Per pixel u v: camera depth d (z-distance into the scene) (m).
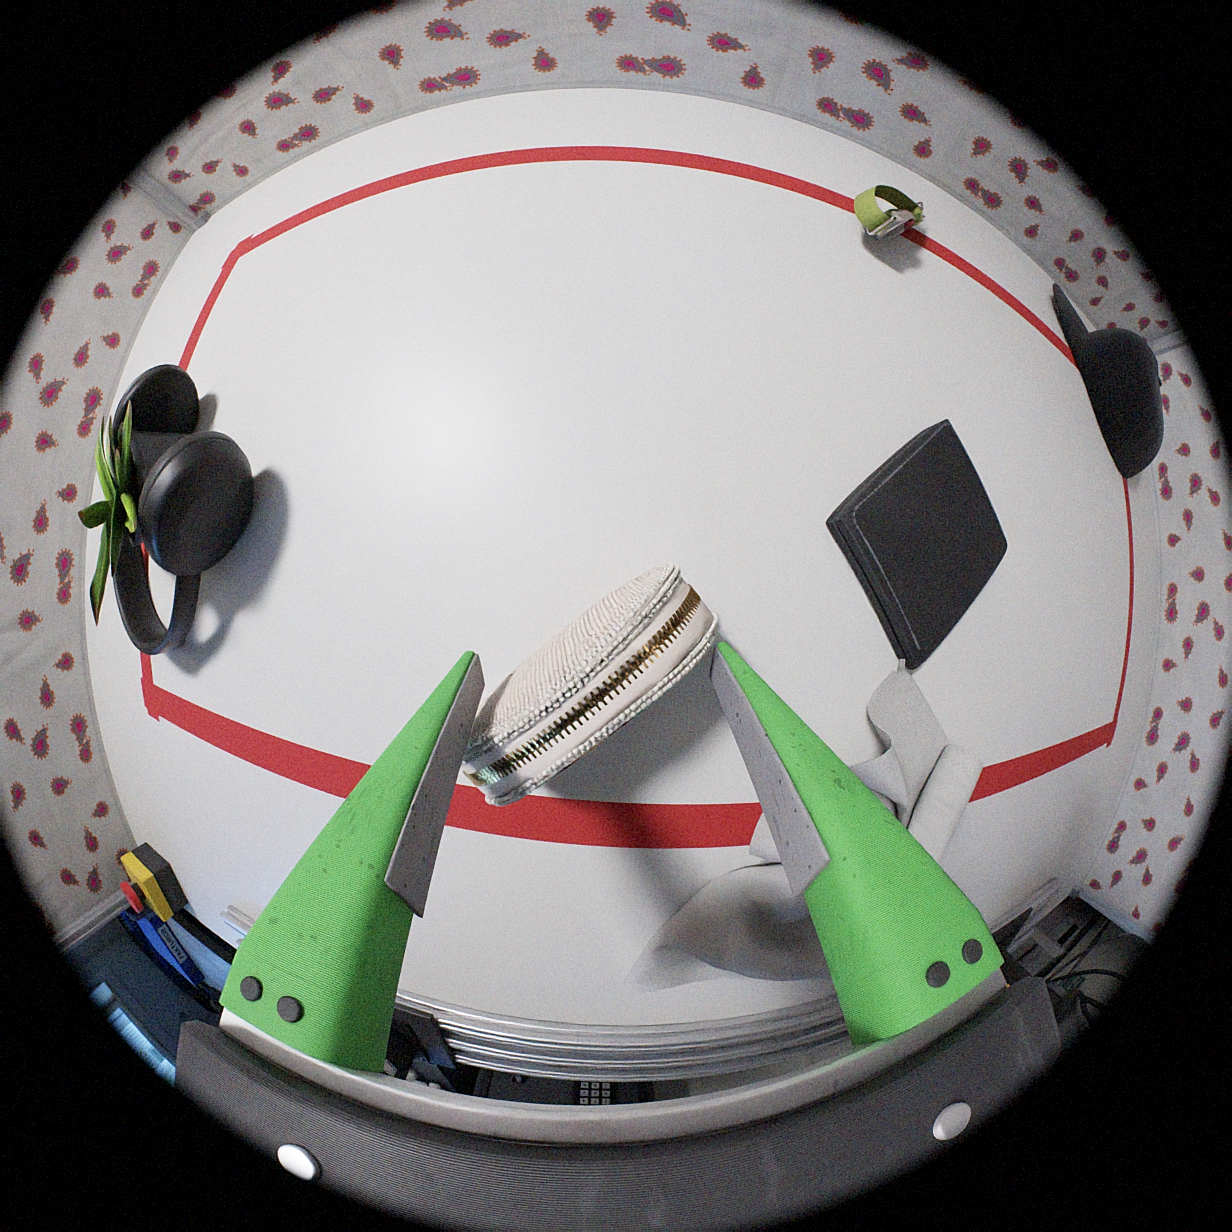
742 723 0.094
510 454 0.164
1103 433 0.148
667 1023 0.187
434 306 0.159
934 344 0.156
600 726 0.097
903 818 0.145
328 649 0.170
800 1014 0.176
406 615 0.169
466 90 0.123
